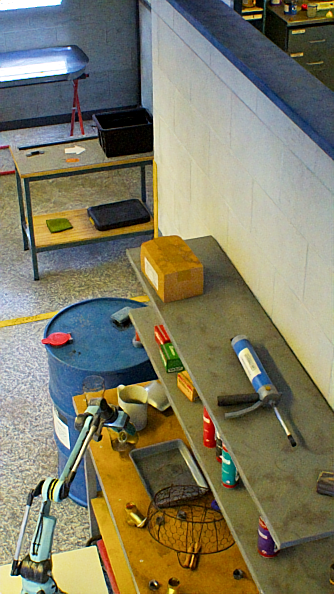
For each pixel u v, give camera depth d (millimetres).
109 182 7374
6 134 8176
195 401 3188
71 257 6435
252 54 2995
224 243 3466
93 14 7899
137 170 7544
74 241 6135
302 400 2757
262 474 2506
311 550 2641
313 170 2572
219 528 2934
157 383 3849
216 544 3176
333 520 2366
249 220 3155
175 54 3652
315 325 2751
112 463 3509
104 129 5762
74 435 4268
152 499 3019
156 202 4348
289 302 2924
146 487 3349
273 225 2943
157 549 3162
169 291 3172
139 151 5938
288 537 2322
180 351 2965
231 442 2611
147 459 3519
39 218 6375
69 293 6062
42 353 5531
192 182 3733
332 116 2570
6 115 8165
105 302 4433
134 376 4053
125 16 7989
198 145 3567
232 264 3418
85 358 4073
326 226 2554
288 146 2714
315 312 2735
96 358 4072
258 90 2865
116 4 7909
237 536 2689
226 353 2952
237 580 3049
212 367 2894
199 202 3687
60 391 4179
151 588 3018
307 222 2677
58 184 7359
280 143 2770
